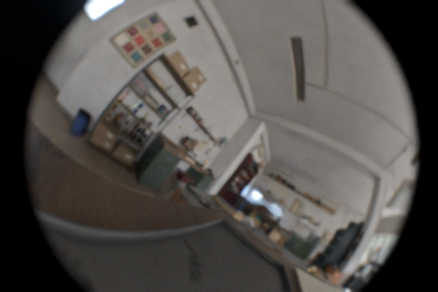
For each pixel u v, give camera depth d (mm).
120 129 1288
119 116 1306
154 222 89
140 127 1636
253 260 119
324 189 4259
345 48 531
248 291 51
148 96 1399
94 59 605
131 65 1133
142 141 1795
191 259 70
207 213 214
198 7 1092
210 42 1808
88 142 958
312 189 4716
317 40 831
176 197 531
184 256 69
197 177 2686
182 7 952
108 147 1199
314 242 1973
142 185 1586
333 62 924
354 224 1019
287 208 4970
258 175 6752
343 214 3054
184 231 100
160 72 1555
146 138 1922
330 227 3161
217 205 682
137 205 90
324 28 544
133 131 1584
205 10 1165
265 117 3606
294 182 5508
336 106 1516
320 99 1754
